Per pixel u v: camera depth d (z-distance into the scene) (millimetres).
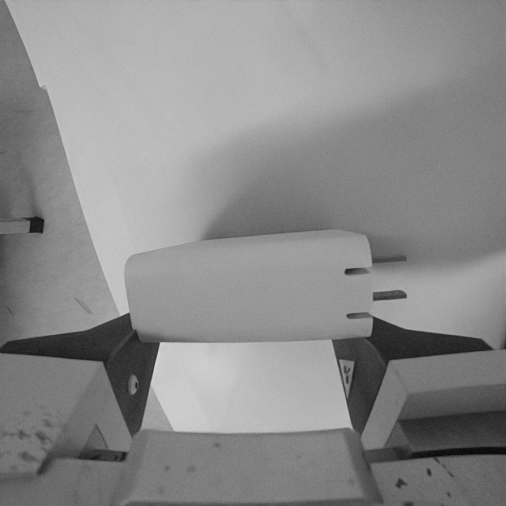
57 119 165
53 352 70
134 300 87
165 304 86
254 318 81
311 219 147
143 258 88
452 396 57
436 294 140
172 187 157
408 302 143
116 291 173
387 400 65
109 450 58
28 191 1223
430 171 132
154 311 87
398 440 58
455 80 124
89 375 60
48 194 1202
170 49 146
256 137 146
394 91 130
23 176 1218
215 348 166
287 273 78
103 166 163
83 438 53
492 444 53
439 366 62
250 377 165
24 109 1169
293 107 140
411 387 57
